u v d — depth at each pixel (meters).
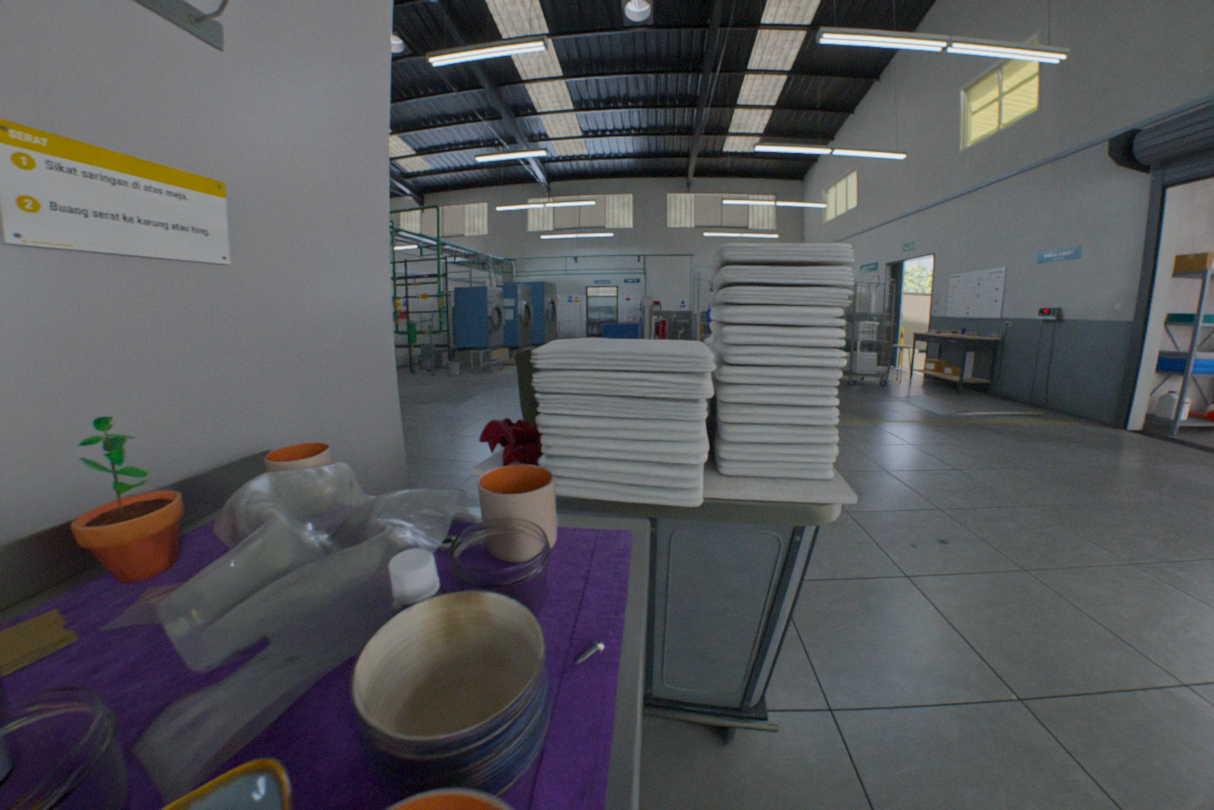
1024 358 4.579
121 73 0.426
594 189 13.622
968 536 1.715
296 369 0.799
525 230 14.095
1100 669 0.927
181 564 0.321
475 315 8.325
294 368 0.793
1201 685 0.819
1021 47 2.730
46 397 0.380
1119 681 0.879
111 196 0.435
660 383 0.539
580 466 0.578
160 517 0.296
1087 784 0.659
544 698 0.176
